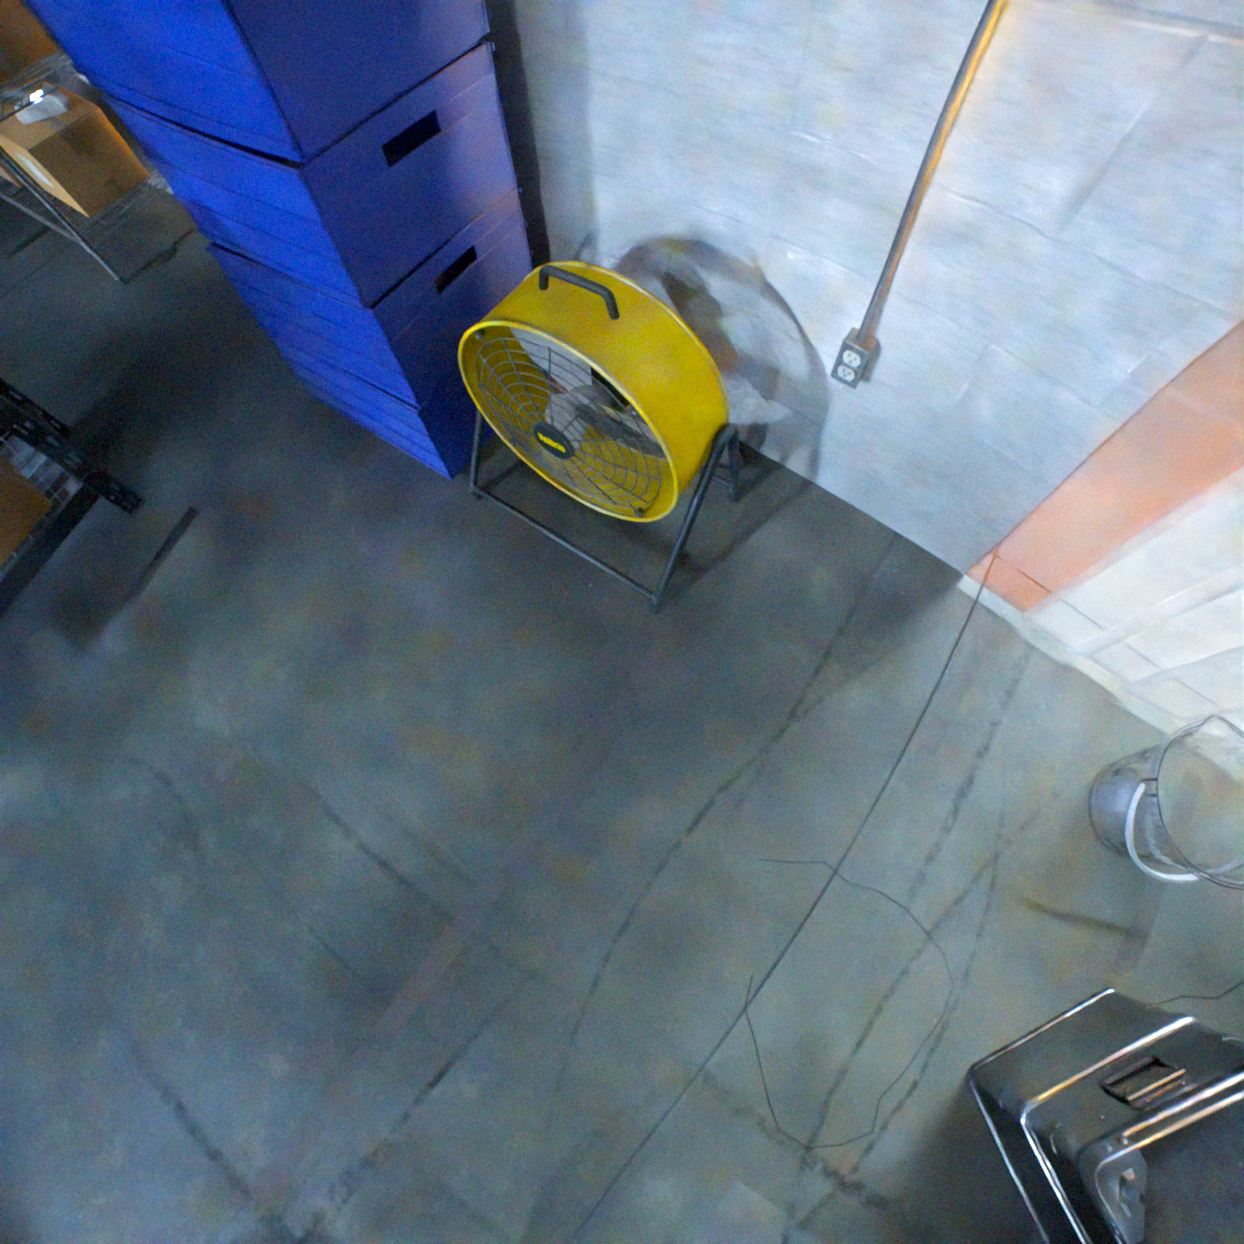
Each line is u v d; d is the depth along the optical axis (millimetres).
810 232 889
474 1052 1091
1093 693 1247
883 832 1192
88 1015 1127
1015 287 743
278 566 1477
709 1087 1045
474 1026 1110
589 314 903
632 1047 1083
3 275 2063
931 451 1130
